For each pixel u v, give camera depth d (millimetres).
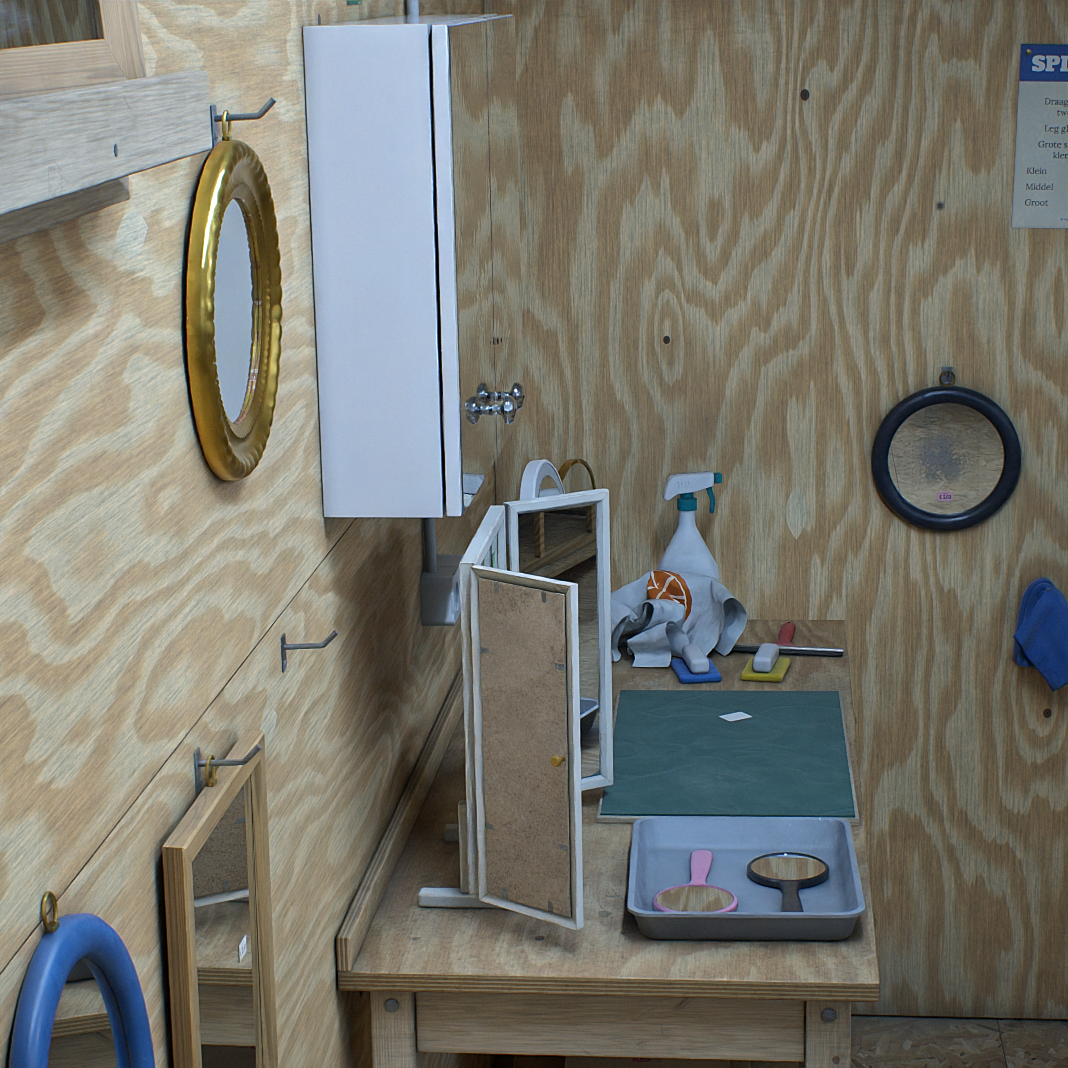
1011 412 4005
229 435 2079
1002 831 4176
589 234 4007
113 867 1772
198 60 2023
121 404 1790
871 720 4153
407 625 3162
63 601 1647
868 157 3931
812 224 3966
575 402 4076
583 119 3964
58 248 1633
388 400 2539
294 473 2426
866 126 3920
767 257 3986
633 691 3625
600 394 4068
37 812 1590
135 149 1513
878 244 3962
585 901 2839
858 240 3964
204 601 2049
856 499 4065
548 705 2641
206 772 2010
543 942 2721
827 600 4111
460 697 3552
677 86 3936
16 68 1395
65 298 1650
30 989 1552
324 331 2528
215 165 2016
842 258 3974
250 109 2222
